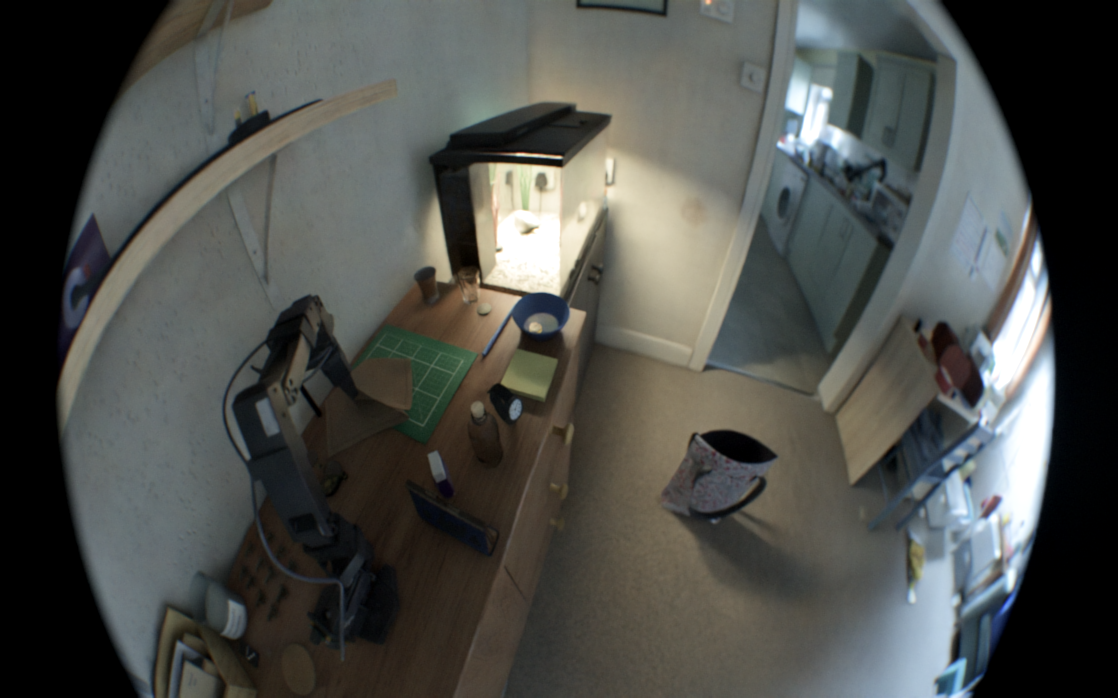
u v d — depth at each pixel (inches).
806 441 51.98
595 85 36.23
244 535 12.00
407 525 14.07
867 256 48.26
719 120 33.43
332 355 13.44
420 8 15.45
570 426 19.82
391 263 24.03
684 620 35.12
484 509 14.90
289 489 7.90
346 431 17.16
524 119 23.36
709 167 38.54
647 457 51.56
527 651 33.39
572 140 21.54
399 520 14.19
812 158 76.43
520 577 21.04
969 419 18.63
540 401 19.07
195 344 8.43
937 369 25.28
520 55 33.33
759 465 31.93
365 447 16.64
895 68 22.15
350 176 17.00
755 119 30.96
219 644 6.13
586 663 32.41
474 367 20.68
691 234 46.56
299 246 14.64
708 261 48.35
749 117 31.19
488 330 22.91
